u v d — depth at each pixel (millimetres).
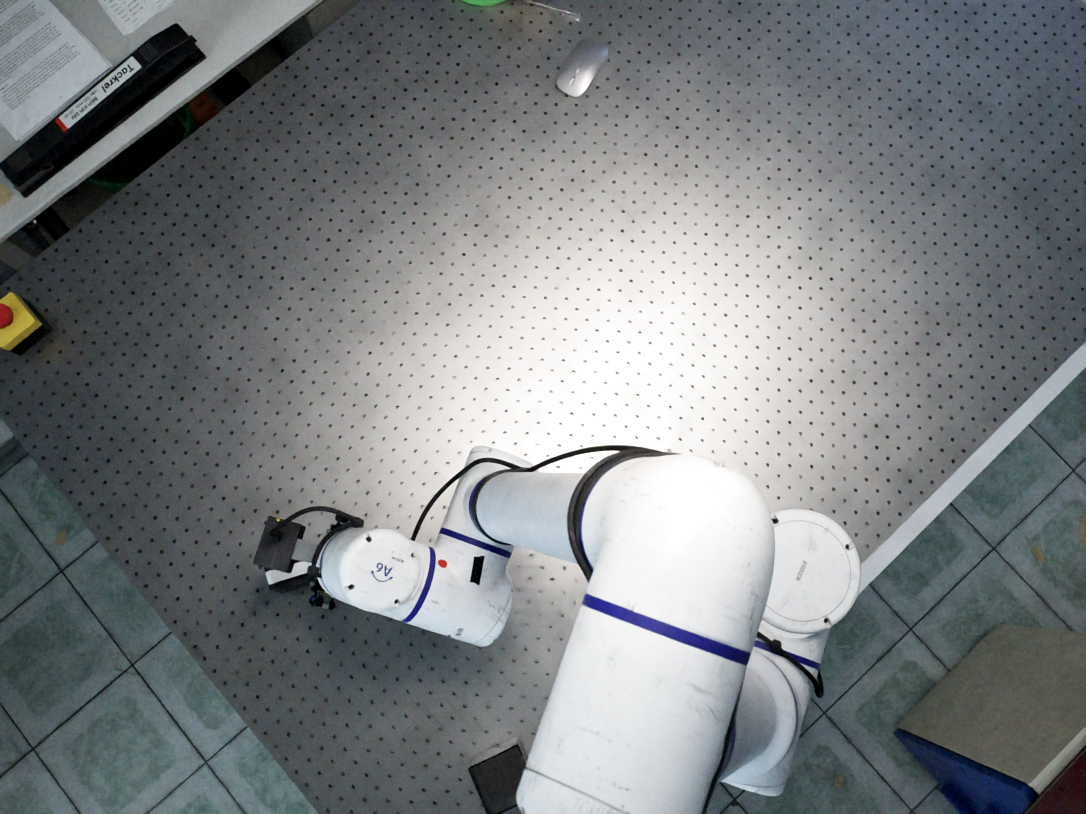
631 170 1501
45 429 1414
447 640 1354
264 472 1402
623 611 560
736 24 1554
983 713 1812
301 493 1396
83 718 2101
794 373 1434
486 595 1103
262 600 1364
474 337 1445
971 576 2169
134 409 1421
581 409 1422
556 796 541
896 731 2055
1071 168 1504
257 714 1332
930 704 2030
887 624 2147
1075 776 1481
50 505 2197
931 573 2170
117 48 1552
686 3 1562
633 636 551
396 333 1446
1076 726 1530
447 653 1350
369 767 1318
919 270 1468
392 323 1449
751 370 1435
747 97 1527
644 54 1543
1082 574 2170
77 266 1467
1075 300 1459
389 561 1044
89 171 1509
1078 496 2207
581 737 545
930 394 1428
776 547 1100
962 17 1558
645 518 578
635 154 1507
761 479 1402
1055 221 1486
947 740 1830
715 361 1438
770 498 1396
